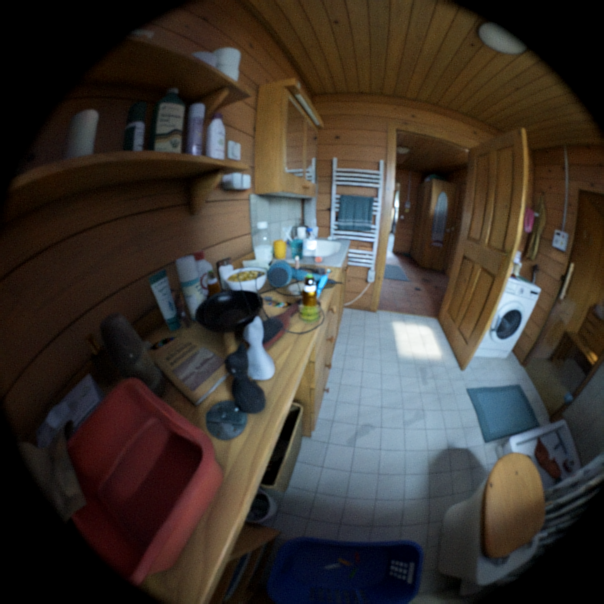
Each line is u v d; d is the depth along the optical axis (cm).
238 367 20.9
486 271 112.1
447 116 91.1
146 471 12.4
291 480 70.7
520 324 112.5
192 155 27.4
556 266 80.8
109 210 21.6
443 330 182.4
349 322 198.4
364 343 169.3
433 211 328.4
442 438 85.2
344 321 199.8
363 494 63.5
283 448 81.5
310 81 85.9
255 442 21.4
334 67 64.8
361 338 175.6
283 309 52.8
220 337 40.9
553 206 68.4
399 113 105.3
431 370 137.3
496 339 126.0
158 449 16.2
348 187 157.6
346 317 206.6
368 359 151.6
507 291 105.8
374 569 24.3
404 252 499.8
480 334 113.4
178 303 38.9
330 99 110.4
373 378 133.9
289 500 60.8
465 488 52.1
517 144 43.5
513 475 25.5
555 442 36.9
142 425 18.1
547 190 69.4
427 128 106.3
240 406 25.0
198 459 17.1
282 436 90.6
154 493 10.1
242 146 61.4
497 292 96.5
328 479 72.0
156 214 36.3
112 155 10.6
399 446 86.1
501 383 112.1
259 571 20.6
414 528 41.2
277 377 32.3
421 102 91.1
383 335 179.7
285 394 29.2
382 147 129.7
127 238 29.3
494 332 123.7
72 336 16.5
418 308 228.2
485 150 80.4
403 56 38.2
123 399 15.9
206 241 59.9
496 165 75.1
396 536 39.5
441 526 36.7
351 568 26.6
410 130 112.1
